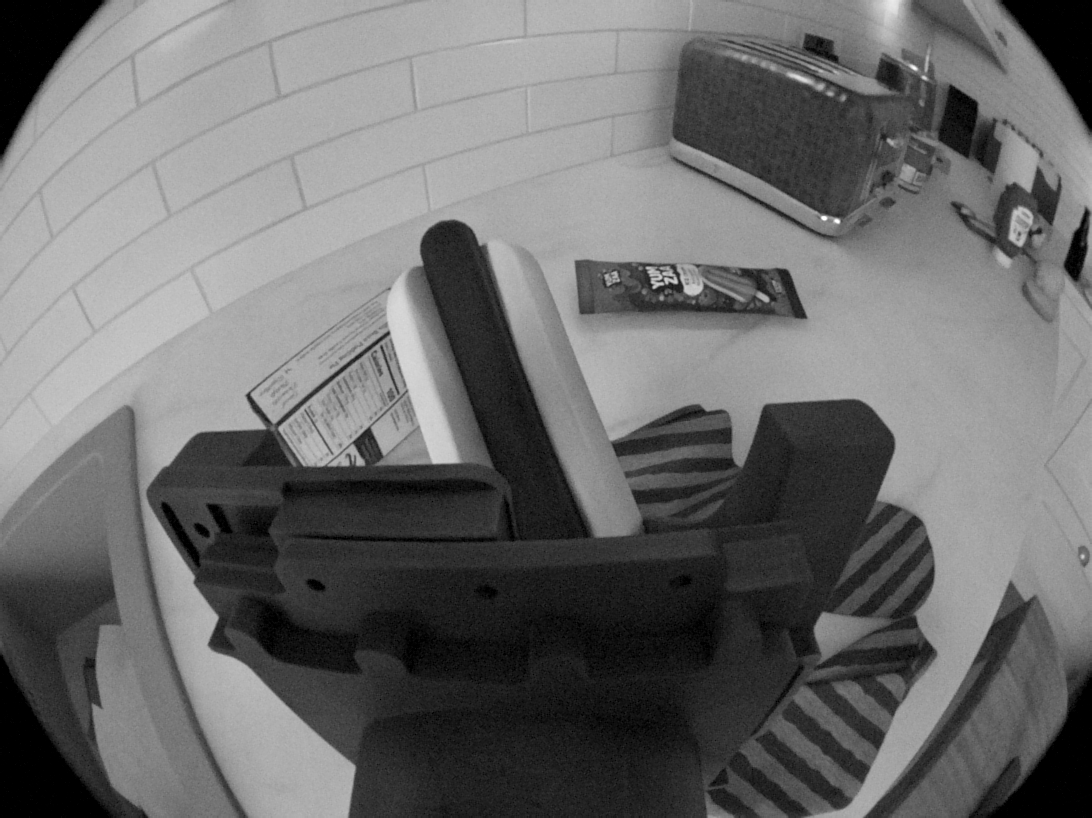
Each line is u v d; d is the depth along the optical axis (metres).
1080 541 0.686
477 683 0.052
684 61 0.497
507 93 0.469
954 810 0.152
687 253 0.471
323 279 0.450
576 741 0.052
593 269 0.410
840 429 0.064
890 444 0.063
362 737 0.062
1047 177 0.737
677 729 0.060
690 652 0.053
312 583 0.052
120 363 0.371
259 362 0.380
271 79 0.313
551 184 0.561
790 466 0.065
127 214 0.294
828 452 0.064
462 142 0.483
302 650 0.054
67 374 0.321
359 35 0.333
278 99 0.332
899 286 0.460
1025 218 0.450
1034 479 0.294
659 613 0.053
